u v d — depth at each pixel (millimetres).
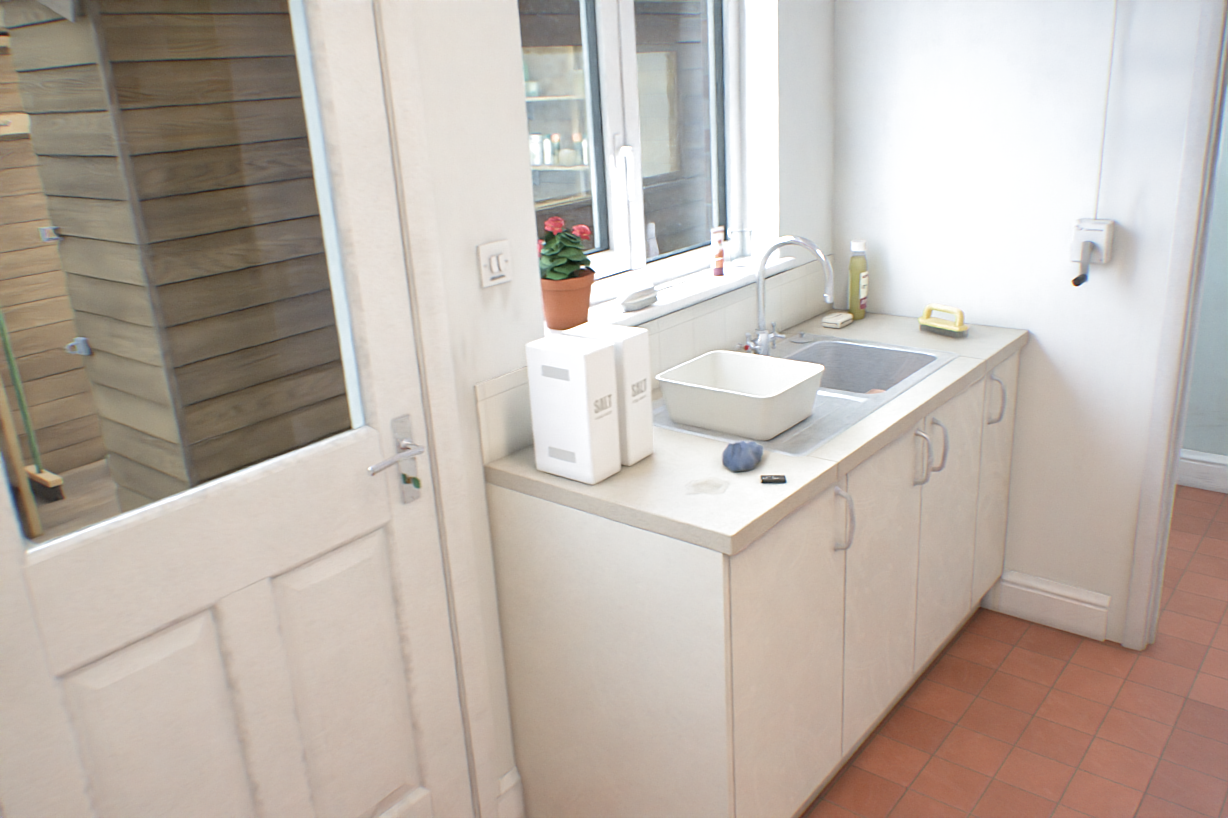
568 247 2210
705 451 2090
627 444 2017
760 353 2672
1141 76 2478
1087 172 2618
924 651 2637
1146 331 2637
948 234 2900
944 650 2940
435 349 1926
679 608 1845
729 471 1981
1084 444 2824
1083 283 2703
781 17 2708
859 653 2293
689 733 1924
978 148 2777
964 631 3029
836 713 2245
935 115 2826
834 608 2143
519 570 2117
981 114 2746
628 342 1959
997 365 2721
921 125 2860
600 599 1978
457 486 2027
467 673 2150
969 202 2835
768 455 2049
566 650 2093
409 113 1787
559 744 2203
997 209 2792
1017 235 2777
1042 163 2682
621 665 1994
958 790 2384
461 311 1980
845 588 2172
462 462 2027
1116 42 2491
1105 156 2580
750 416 2110
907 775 2443
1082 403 2795
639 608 1913
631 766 2065
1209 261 3655
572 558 1996
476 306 2009
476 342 2025
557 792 2260
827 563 2079
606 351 1913
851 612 2218
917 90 2839
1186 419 3856
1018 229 2771
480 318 2023
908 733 2593
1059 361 2802
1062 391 2821
